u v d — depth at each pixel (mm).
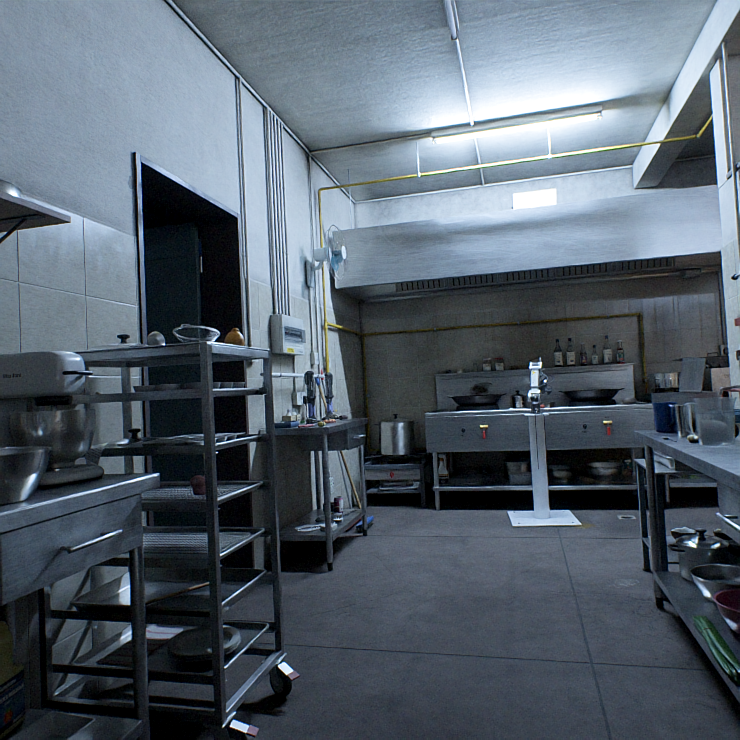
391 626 2592
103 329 2261
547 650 2284
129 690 2136
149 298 3501
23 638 1826
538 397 4453
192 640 1930
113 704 1752
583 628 2473
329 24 3090
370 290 5773
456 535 4109
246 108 3647
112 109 2399
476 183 5647
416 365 5818
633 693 1943
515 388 5529
